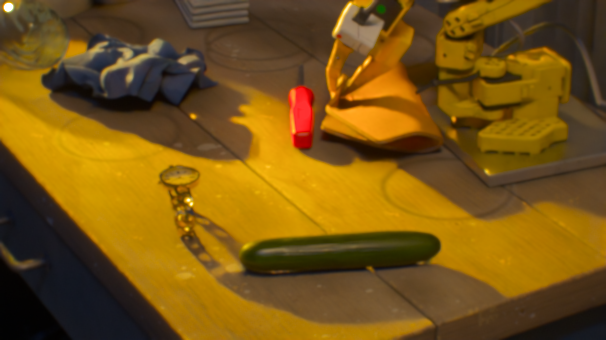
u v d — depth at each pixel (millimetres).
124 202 1469
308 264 1342
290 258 1338
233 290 1333
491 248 1391
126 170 1524
